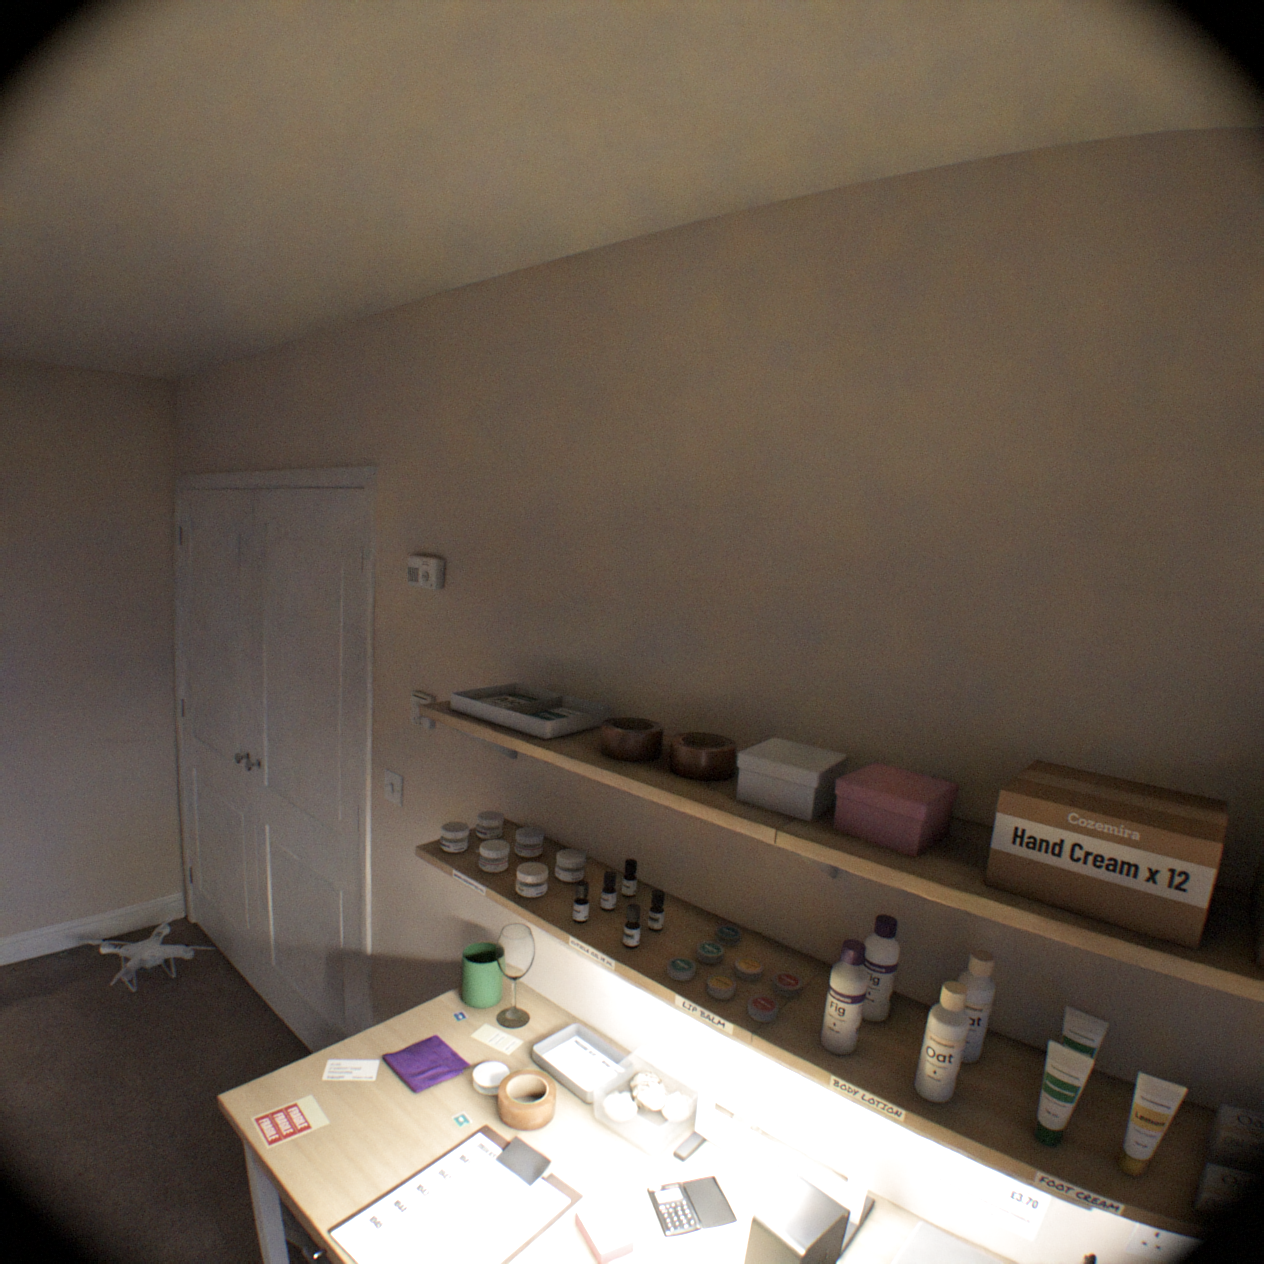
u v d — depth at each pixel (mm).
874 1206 1070
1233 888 785
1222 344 764
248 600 2539
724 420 1218
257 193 1167
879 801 884
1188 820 692
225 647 2723
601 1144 1187
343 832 2195
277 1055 2440
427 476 1779
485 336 1609
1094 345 857
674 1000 1048
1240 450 763
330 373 2073
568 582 1481
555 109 901
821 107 850
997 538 952
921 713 1032
